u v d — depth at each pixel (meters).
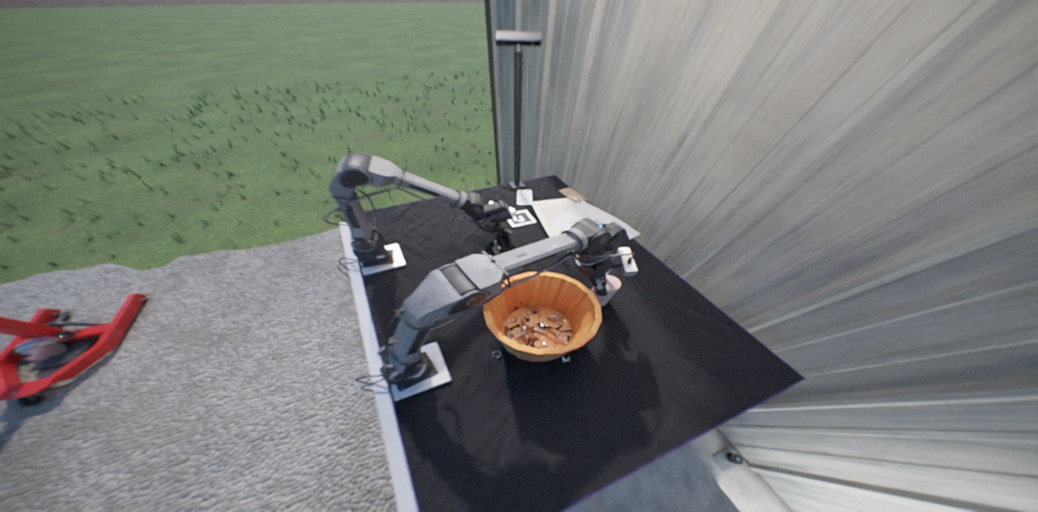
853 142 0.558
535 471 0.558
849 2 0.490
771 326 0.873
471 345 0.737
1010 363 0.506
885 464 0.756
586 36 1.016
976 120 0.435
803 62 0.570
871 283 0.614
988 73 0.411
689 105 0.803
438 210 1.130
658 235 1.124
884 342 0.649
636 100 0.945
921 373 0.616
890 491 0.767
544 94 1.376
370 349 0.727
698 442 1.310
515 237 1.029
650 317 0.807
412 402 0.640
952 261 0.513
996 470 0.579
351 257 0.947
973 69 0.420
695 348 0.744
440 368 0.681
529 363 0.707
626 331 0.775
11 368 1.444
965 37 0.410
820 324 0.750
